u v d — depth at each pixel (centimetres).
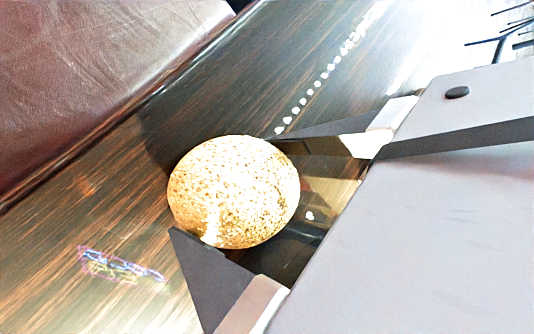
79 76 34.5
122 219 11.7
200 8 43.4
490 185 5.4
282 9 16.2
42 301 10.3
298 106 17.9
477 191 5.4
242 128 15.2
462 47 36.4
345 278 5.2
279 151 13.9
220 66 13.9
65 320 10.8
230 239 12.1
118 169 11.4
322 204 20.7
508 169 5.5
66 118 34.0
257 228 12.3
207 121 13.7
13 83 31.1
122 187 11.5
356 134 11.0
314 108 19.0
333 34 19.5
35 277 10.1
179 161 13.0
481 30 277.3
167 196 12.8
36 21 32.0
